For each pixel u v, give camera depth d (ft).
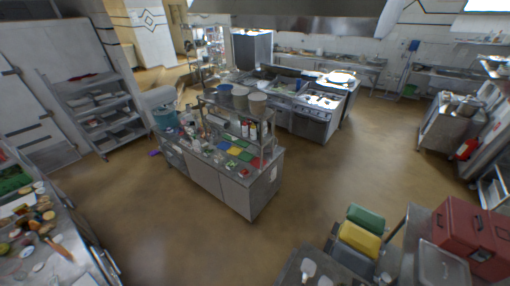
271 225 8.408
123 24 18.968
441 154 11.963
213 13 11.835
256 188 7.114
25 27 8.861
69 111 9.673
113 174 11.094
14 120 9.404
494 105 9.715
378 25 7.525
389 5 7.959
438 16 15.105
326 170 11.035
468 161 9.869
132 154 12.526
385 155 11.985
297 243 7.768
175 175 10.938
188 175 10.041
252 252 7.522
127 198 9.713
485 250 3.982
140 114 12.575
